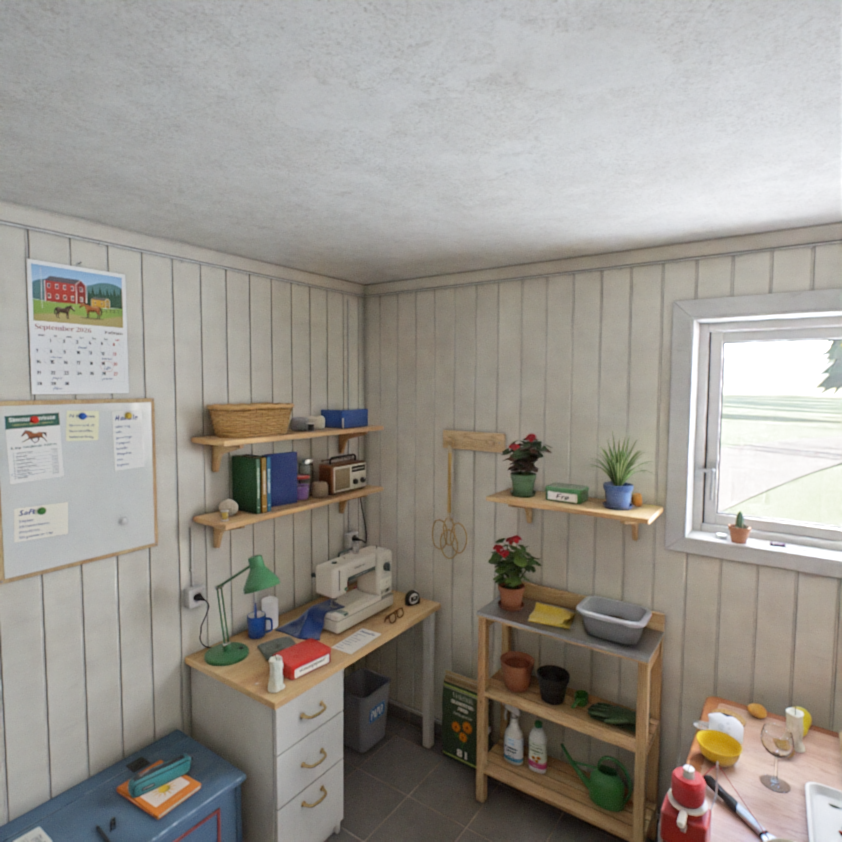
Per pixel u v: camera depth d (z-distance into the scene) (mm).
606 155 1257
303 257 2292
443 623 2777
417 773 2559
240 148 1230
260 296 2407
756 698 1991
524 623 2219
